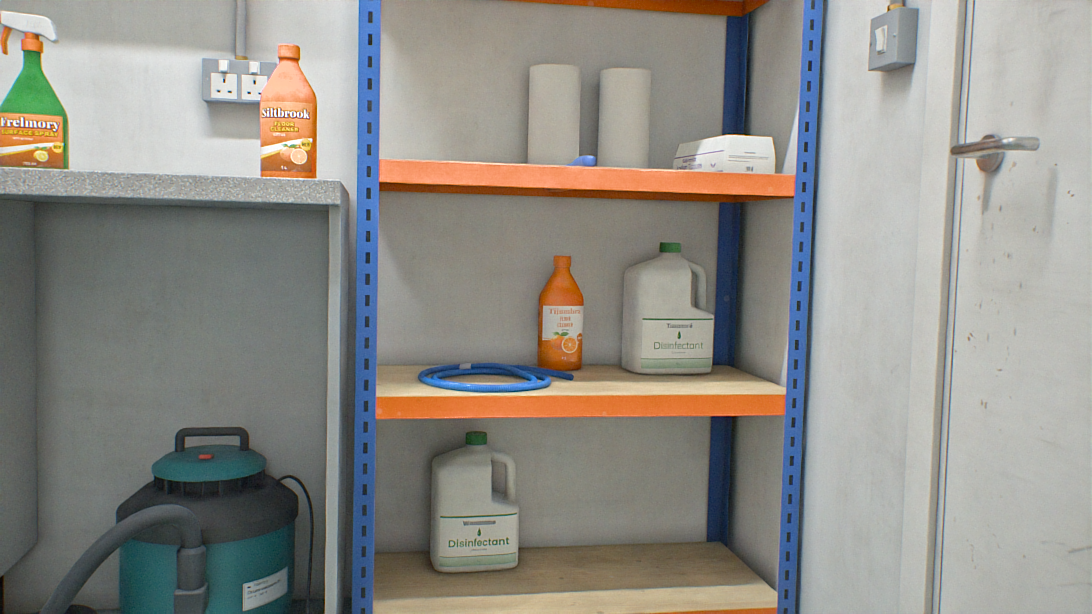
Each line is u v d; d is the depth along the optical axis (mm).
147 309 1996
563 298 2042
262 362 2045
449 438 2130
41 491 1987
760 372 2083
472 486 1990
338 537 1636
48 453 1983
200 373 2025
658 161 2168
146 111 1967
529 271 2134
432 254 2093
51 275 1958
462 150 2087
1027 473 1241
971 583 1353
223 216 2009
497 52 2085
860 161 1670
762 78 2094
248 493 1777
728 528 2258
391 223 2072
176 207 1991
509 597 1876
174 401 2020
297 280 2045
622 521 2218
